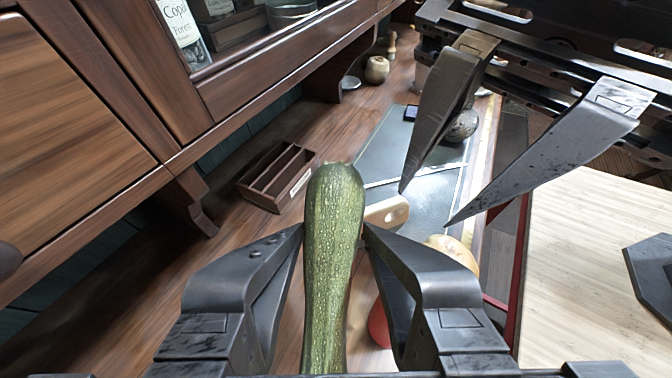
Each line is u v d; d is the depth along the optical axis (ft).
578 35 0.350
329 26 1.016
